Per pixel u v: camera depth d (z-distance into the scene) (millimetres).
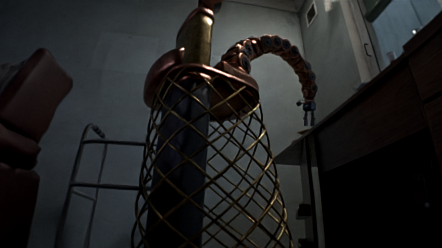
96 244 1457
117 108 1839
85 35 2046
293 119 2079
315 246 920
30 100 902
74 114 1759
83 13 2137
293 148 1297
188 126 767
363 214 974
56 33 2004
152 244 698
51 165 1588
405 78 618
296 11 2624
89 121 1760
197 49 916
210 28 991
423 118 554
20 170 783
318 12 2164
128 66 1999
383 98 697
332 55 1886
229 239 1617
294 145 1251
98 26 2107
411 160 837
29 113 895
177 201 676
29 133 894
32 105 910
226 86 936
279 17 2551
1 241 665
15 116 838
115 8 2221
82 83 1867
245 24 2420
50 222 1450
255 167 1850
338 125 917
